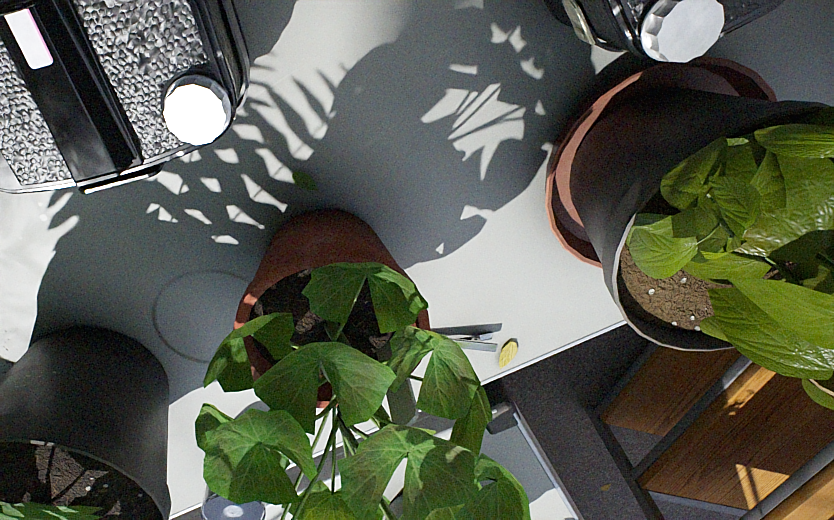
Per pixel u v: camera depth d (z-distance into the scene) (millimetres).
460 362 254
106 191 361
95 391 356
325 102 335
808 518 974
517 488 221
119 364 391
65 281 396
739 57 329
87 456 327
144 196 363
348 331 336
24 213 367
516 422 489
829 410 1150
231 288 404
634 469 1295
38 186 262
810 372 247
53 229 374
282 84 328
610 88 324
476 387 254
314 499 309
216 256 390
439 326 430
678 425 1213
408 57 322
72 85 223
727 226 207
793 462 1237
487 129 347
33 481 336
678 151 256
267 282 299
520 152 356
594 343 1367
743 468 1243
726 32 237
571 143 350
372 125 343
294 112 337
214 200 367
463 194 370
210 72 237
